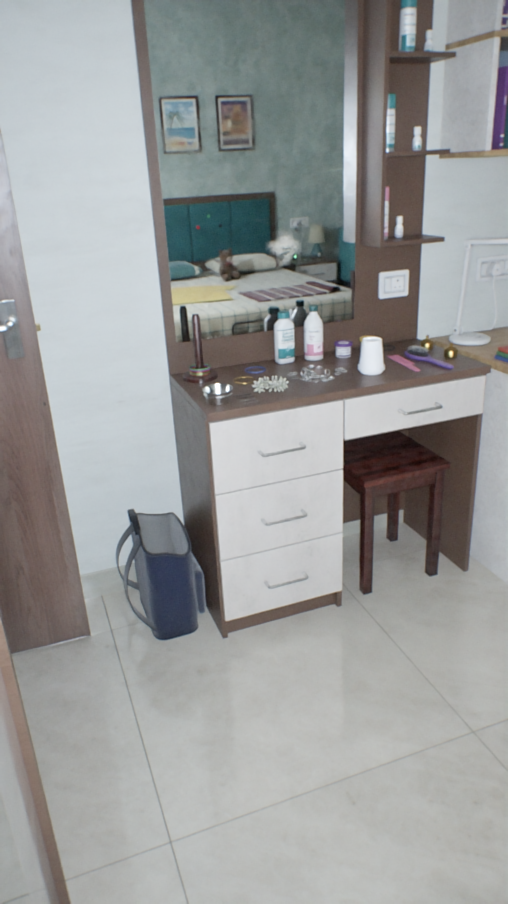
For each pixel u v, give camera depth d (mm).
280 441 1902
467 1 1969
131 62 1811
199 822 1523
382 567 2430
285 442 1909
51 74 1757
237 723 1786
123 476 2236
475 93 2007
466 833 1466
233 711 1826
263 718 1798
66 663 2039
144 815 1546
